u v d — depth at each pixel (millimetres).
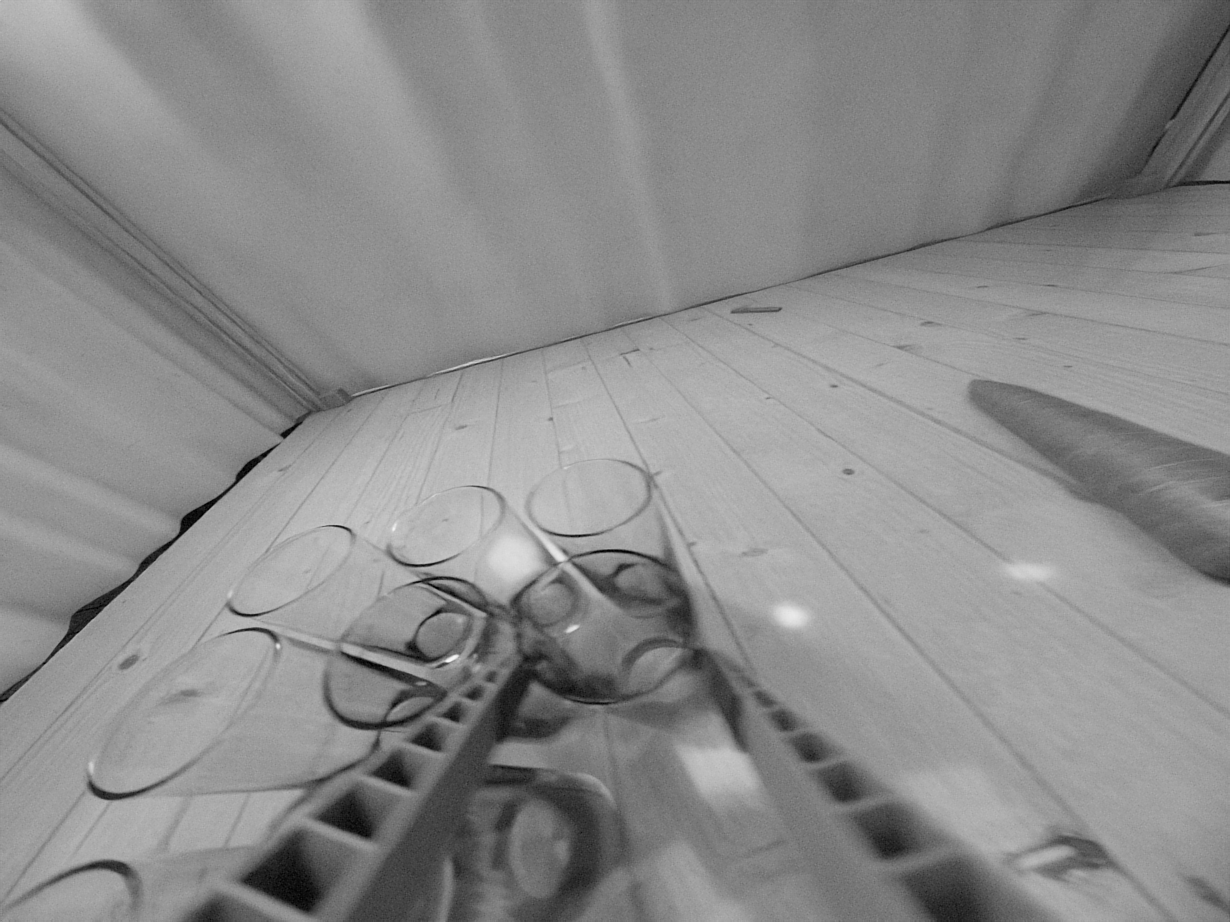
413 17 468
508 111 539
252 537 446
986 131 640
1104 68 602
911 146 642
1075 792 148
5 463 386
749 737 90
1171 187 702
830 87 566
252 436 660
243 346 684
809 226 702
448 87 516
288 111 518
